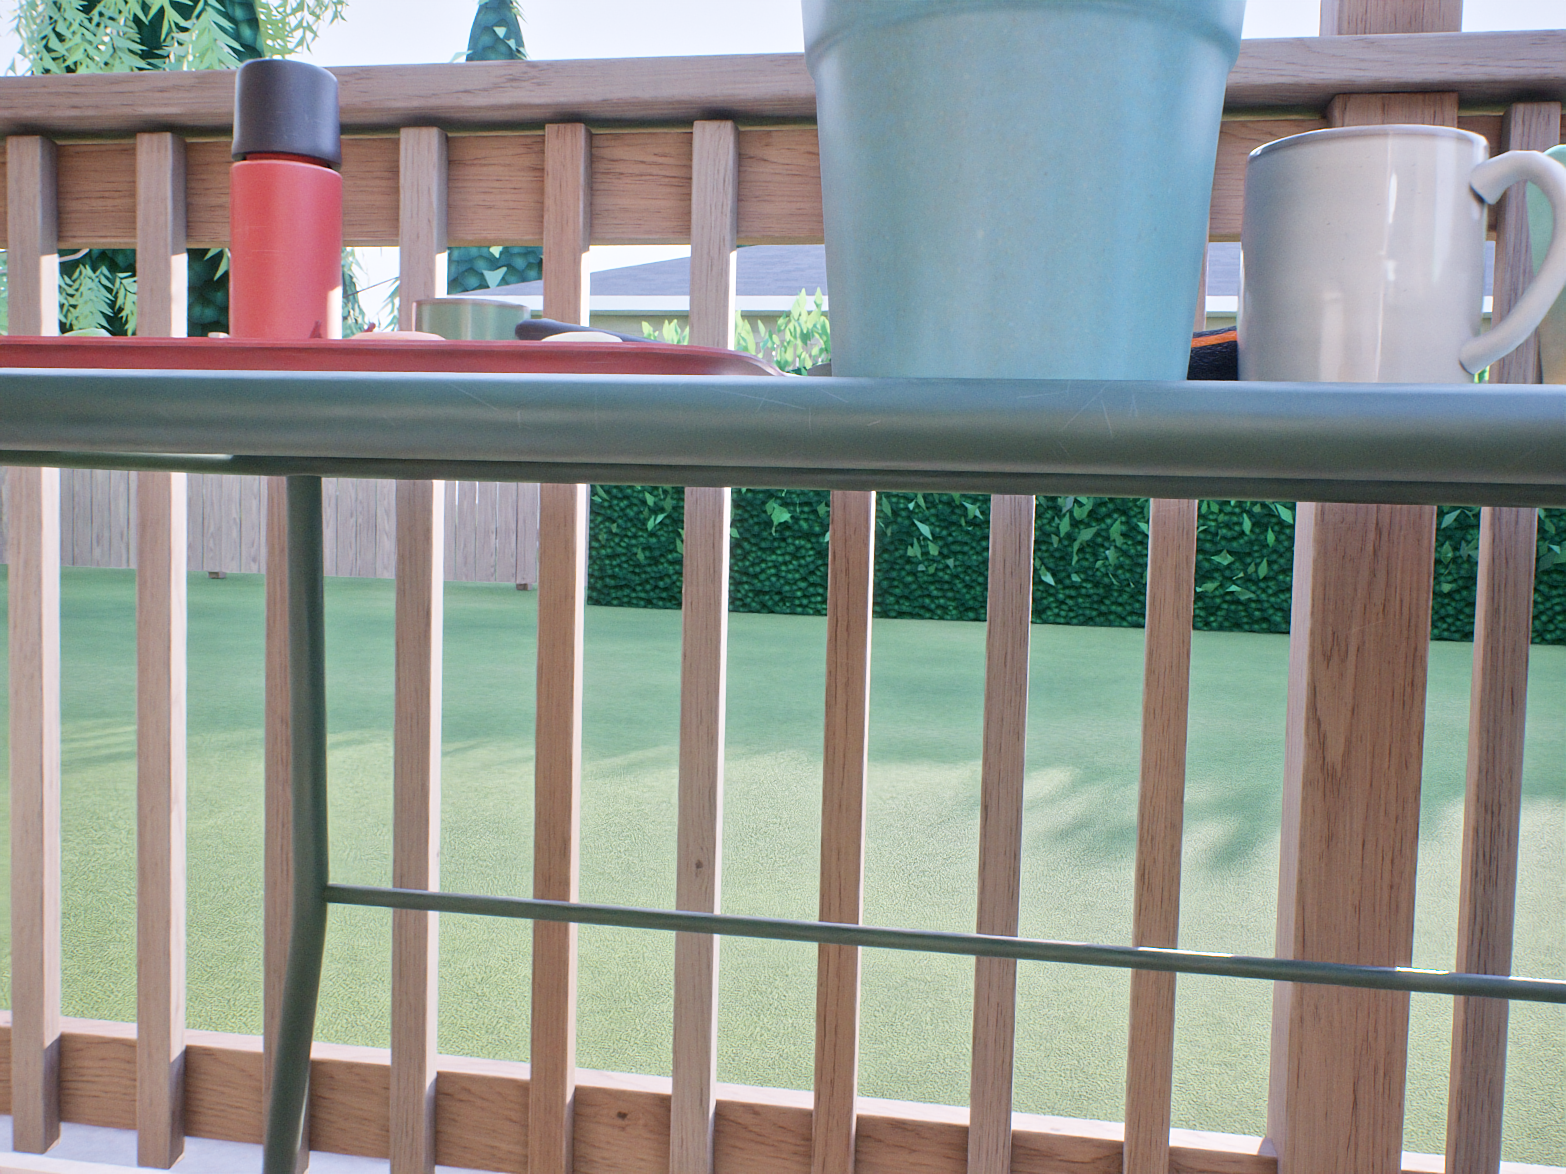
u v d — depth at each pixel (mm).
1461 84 1055
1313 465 352
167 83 1229
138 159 1263
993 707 1153
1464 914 1104
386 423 391
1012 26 433
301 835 1138
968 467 372
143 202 1264
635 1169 1257
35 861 1319
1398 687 1098
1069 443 360
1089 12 432
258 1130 1321
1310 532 1117
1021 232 441
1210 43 456
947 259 449
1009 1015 1164
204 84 1223
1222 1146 1174
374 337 603
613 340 594
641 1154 1255
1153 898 1138
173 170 1262
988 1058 1169
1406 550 1091
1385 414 345
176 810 1301
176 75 1227
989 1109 1171
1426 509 1087
